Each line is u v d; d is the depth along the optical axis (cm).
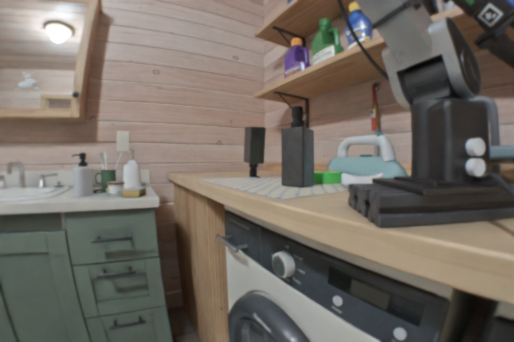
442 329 17.0
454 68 16.3
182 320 114.0
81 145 98.1
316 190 44.1
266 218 33.1
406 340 19.7
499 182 12.3
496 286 9.3
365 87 87.9
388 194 17.3
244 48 148.5
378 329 23.2
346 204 28.9
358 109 92.2
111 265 64.9
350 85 94.7
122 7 103.1
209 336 79.2
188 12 125.3
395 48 20.8
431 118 18.9
